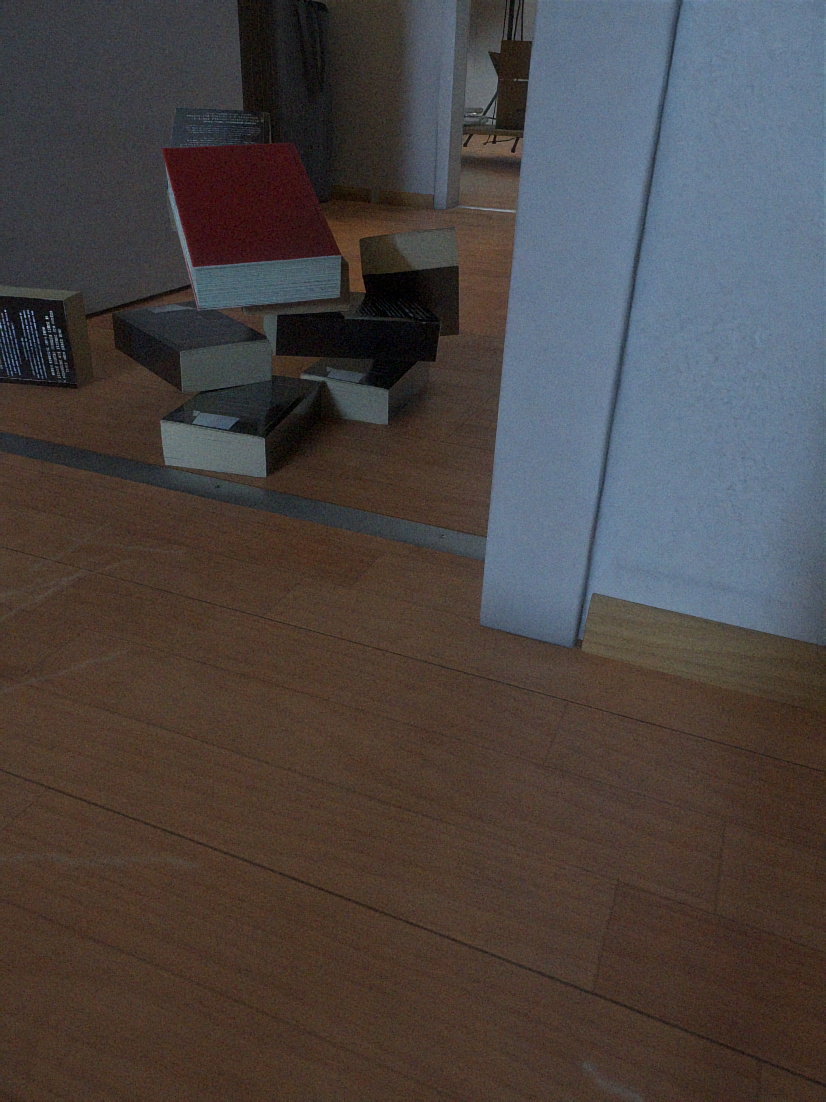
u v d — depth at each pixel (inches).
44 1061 13.40
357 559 27.53
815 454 19.55
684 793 18.92
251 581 26.08
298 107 94.32
